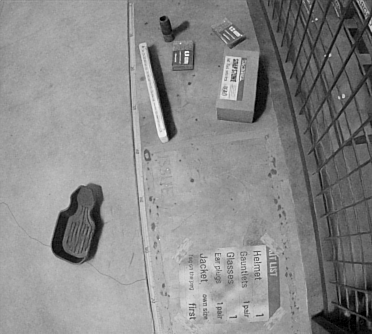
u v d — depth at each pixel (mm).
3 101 1824
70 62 1833
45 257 1562
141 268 1514
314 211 579
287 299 580
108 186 1624
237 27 711
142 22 757
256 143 658
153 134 681
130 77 721
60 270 1540
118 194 1610
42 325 1472
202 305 590
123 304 1477
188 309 590
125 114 1711
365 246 589
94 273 1524
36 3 2019
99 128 1706
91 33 1873
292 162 636
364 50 635
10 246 1591
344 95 604
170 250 622
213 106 685
